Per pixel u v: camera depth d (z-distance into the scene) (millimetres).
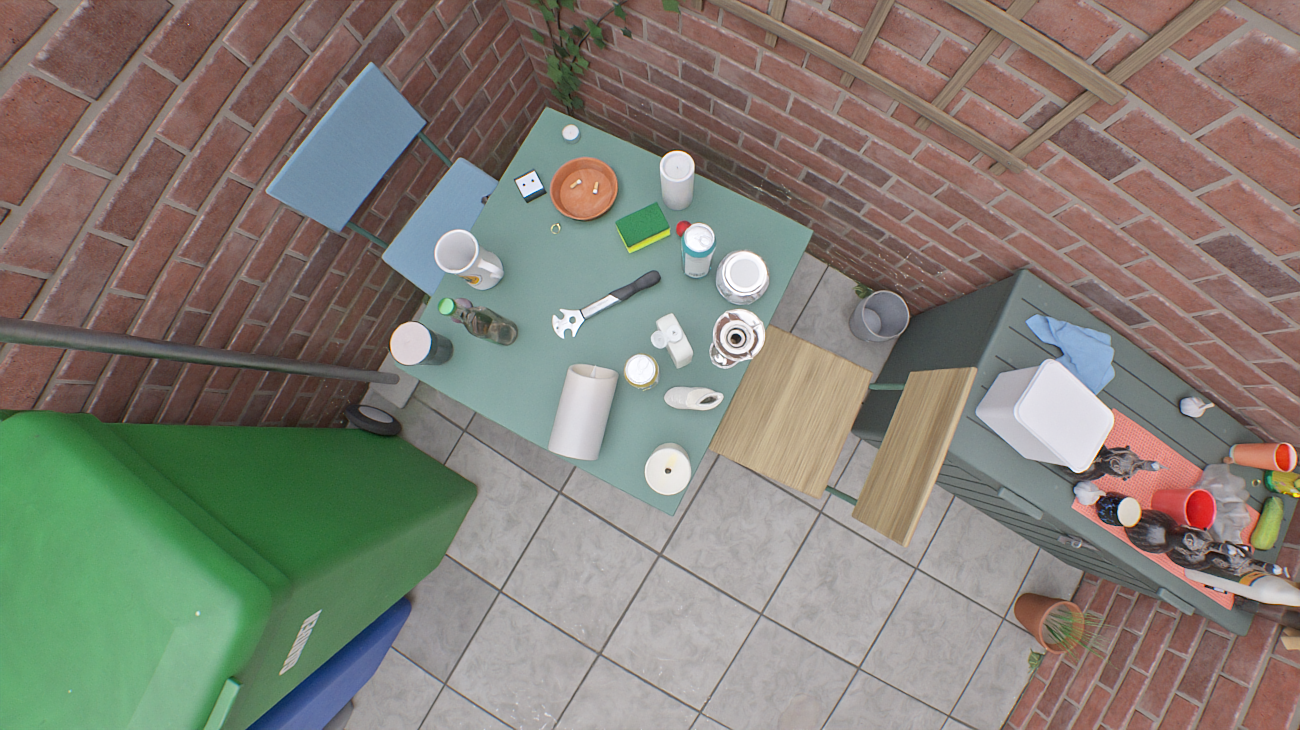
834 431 1102
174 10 571
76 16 492
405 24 944
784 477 1090
